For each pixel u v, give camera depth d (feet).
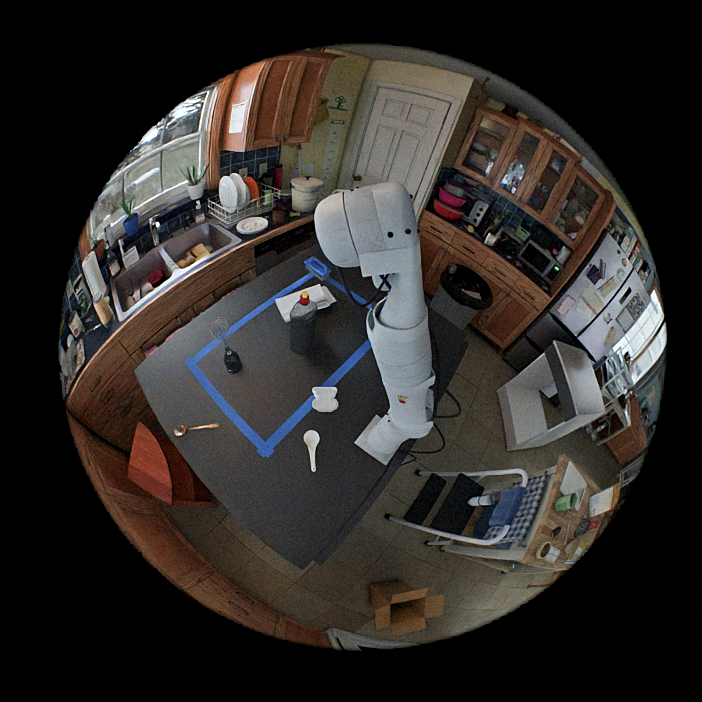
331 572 3.402
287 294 3.460
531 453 5.893
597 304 4.271
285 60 1.429
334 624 2.409
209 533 3.213
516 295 6.231
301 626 1.948
